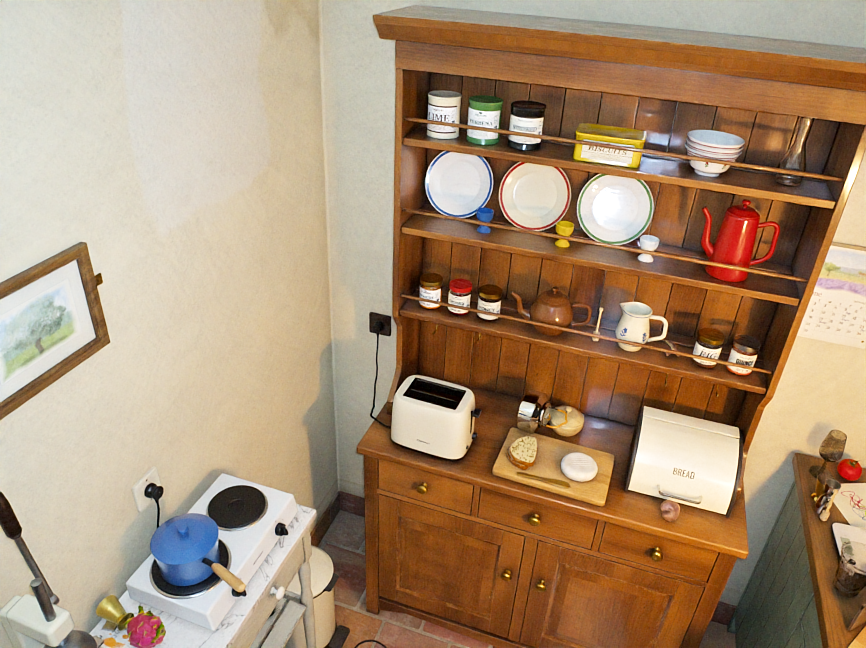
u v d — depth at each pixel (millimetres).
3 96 1058
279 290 2068
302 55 1908
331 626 2385
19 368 1193
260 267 1933
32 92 1107
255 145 1778
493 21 1583
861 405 1971
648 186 1844
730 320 1950
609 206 1883
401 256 1991
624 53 1483
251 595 1613
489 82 1852
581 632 2203
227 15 1552
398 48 1670
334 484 2882
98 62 1226
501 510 2051
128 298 1436
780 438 2113
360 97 2032
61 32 1136
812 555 1747
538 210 1942
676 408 2151
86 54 1196
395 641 2448
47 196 1181
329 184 2214
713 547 1818
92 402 1395
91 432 1410
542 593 2171
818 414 2031
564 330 1921
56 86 1150
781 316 1809
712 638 2508
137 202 1401
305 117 1999
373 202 2192
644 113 1757
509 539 2101
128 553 1612
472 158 1969
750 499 2260
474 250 2119
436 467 2026
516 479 1981
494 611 2296
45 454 1299
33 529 1306
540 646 2307
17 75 1074
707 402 2104
